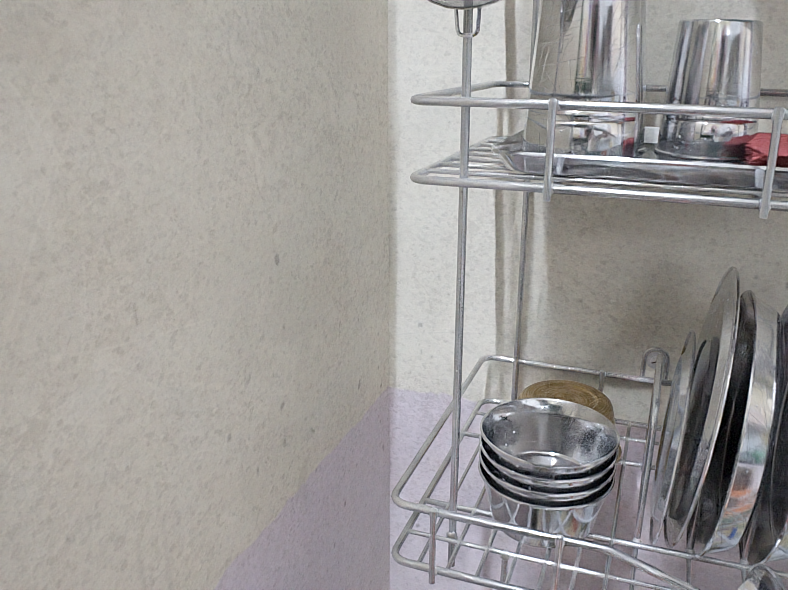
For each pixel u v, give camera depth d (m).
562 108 0.347
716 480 0.504
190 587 0.400
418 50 0.572
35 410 0.282
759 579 0.311
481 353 0.635
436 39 0.564
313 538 0.554
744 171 0.342
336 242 0.532
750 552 0.446
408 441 0.691
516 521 0.434
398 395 0.679
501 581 0.414
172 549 0.380
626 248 0.561
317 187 0.492
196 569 0.404
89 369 0.308
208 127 0.368
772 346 0.389
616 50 0.366
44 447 0.288
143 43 0.315
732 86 0.413
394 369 0.672
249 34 0.393
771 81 0.490
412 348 0.658
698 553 0.433
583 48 0.366
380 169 0.596
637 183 0.369
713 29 0.408
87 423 0.310
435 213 0.610
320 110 0.483
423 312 0.643
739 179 0.347
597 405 0.528
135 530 0.349
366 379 0.622
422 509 0.413
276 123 0.431
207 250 0.380
